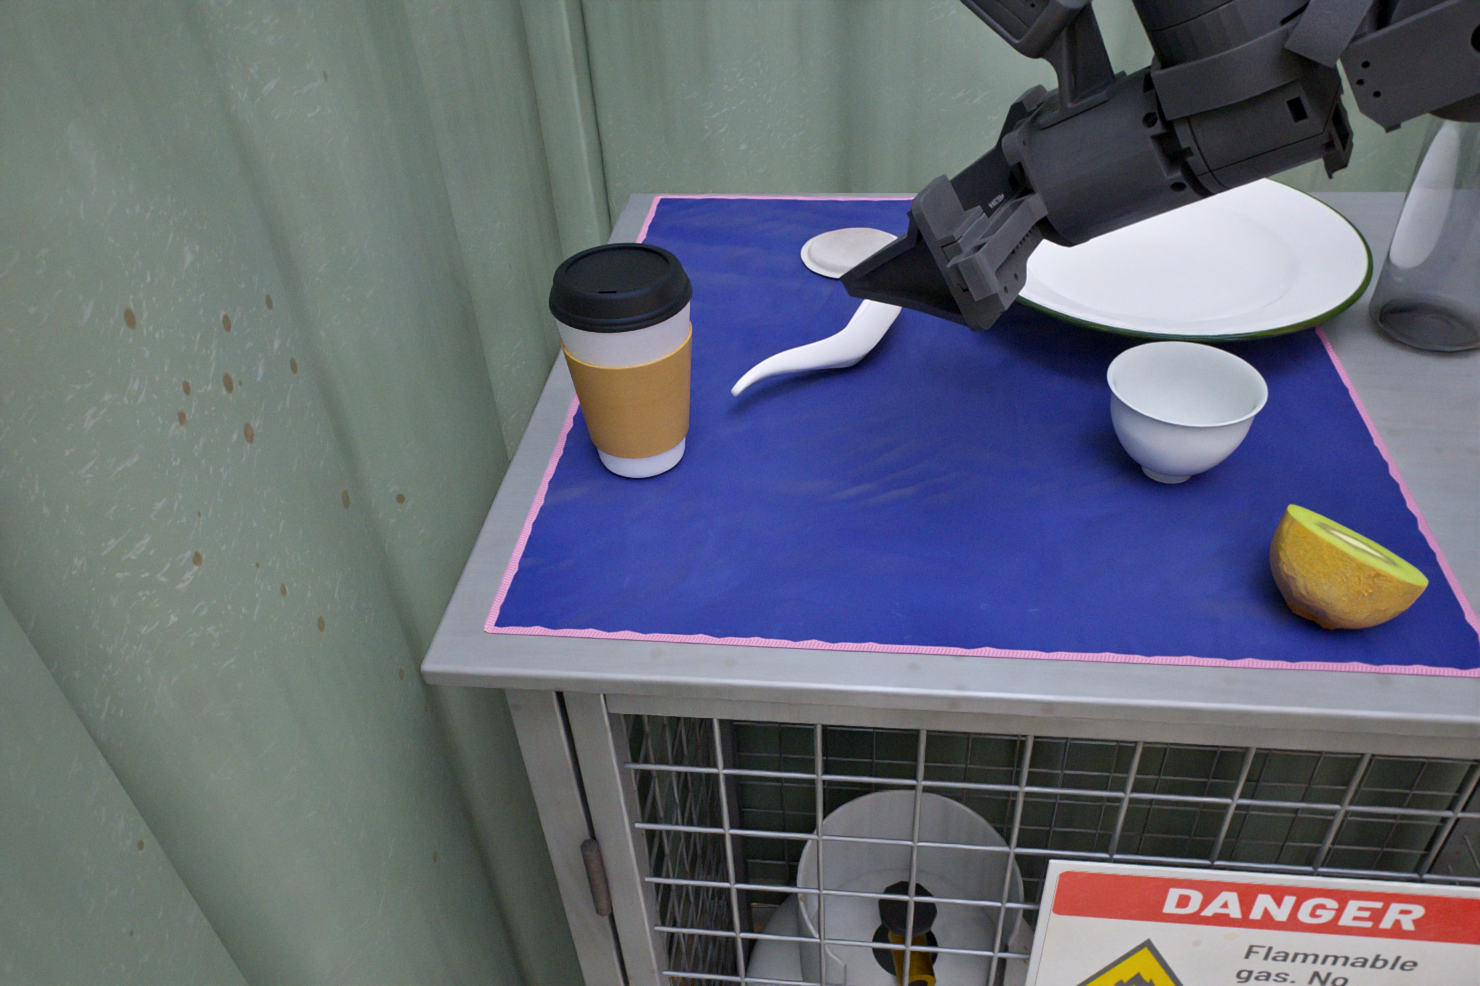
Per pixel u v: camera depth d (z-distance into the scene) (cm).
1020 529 53.0
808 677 46.8
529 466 58.9
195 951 43.1
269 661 47.7
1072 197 46.2
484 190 73.0
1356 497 53.5
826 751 120.6
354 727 55.7
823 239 75.2
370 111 55.5
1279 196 71.3
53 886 35.5
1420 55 37.2
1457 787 121.0
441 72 67.8
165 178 40.0
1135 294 67.5
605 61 82.5
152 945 40.5
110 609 41.1
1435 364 61.8
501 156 74.3
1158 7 40.6
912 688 46.0
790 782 133.1
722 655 48.0
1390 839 127.5
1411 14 37.2
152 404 39.6
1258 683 45.3
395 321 59.0
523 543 54.1
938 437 58.9
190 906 42.7
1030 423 59.4
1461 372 61.1
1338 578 44.3
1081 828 132.5
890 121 83.0
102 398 37.6
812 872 104.6
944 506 54.6
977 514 54.0
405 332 60.3
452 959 69.7
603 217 89.5
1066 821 132.0
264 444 46.9
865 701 46.5
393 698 60.1
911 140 83.7
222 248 43.5
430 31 66.3
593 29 81.2
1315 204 69.6
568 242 88.8
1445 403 59.0
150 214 39.2
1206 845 131.9
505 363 80.6
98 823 37.5
